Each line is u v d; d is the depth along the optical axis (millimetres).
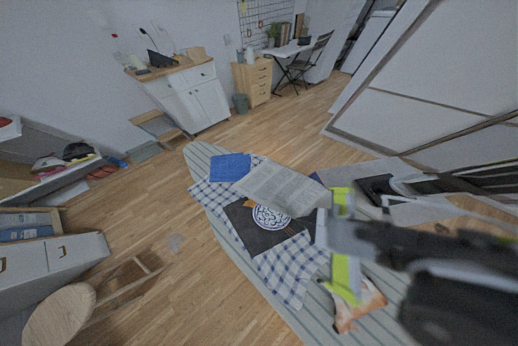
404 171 444
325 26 1539
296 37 1711
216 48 1281
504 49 559
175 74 990
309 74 2087
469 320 51
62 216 1193
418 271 85
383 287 232
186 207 1170
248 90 1641
